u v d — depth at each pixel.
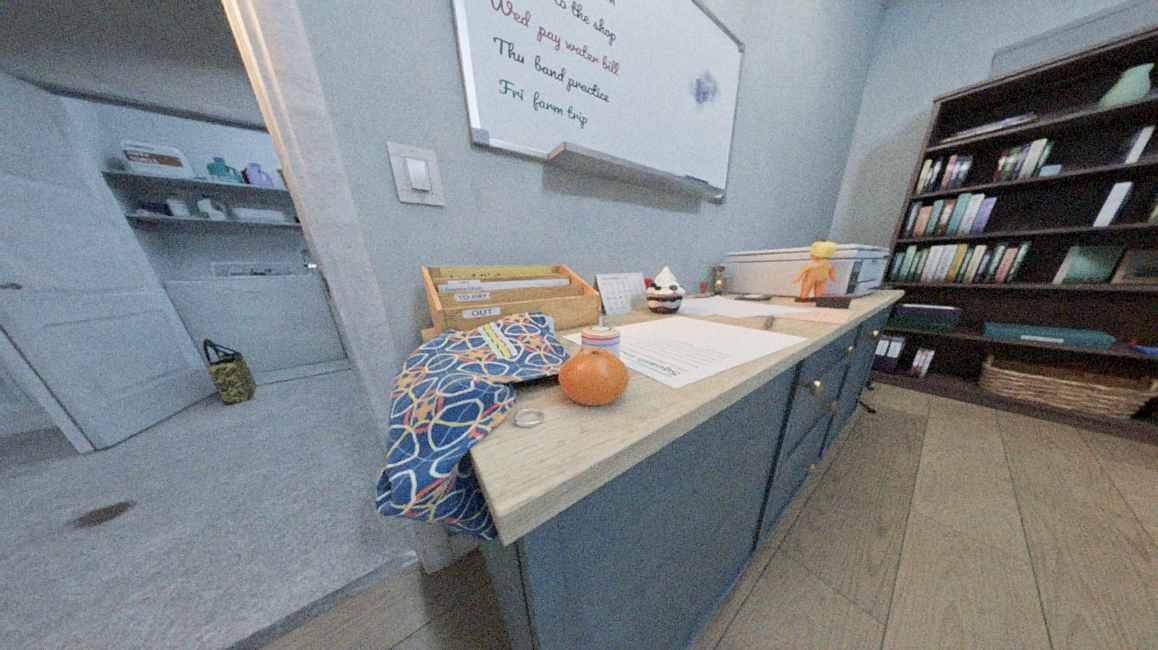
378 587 0.591
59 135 1.134
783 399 0.415
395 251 0.444
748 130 0.956
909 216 1.334
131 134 1.776
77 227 1.128
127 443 1.134
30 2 1.048
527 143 0.514
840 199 1.709
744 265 0.899
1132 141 0.972
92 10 1.119
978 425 1.117
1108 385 1.126
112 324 1.180
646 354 0.308
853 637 0.494
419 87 0.413
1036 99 1.143
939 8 1.295
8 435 1.215
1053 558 0.616
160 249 1.909
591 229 0.663
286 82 0.329
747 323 0.464
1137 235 1.042
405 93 0.406
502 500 0.118
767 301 0.737
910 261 1.356
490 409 0.179
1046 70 0.994
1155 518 0.704
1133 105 0.898
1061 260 1.171
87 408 1.051
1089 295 1.139
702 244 0.957
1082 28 0.933
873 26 1.391
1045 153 1.034
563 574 0.185
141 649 0.501
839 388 0.724
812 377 0.498
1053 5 1.090
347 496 0.836
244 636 0.516
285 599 0.573
